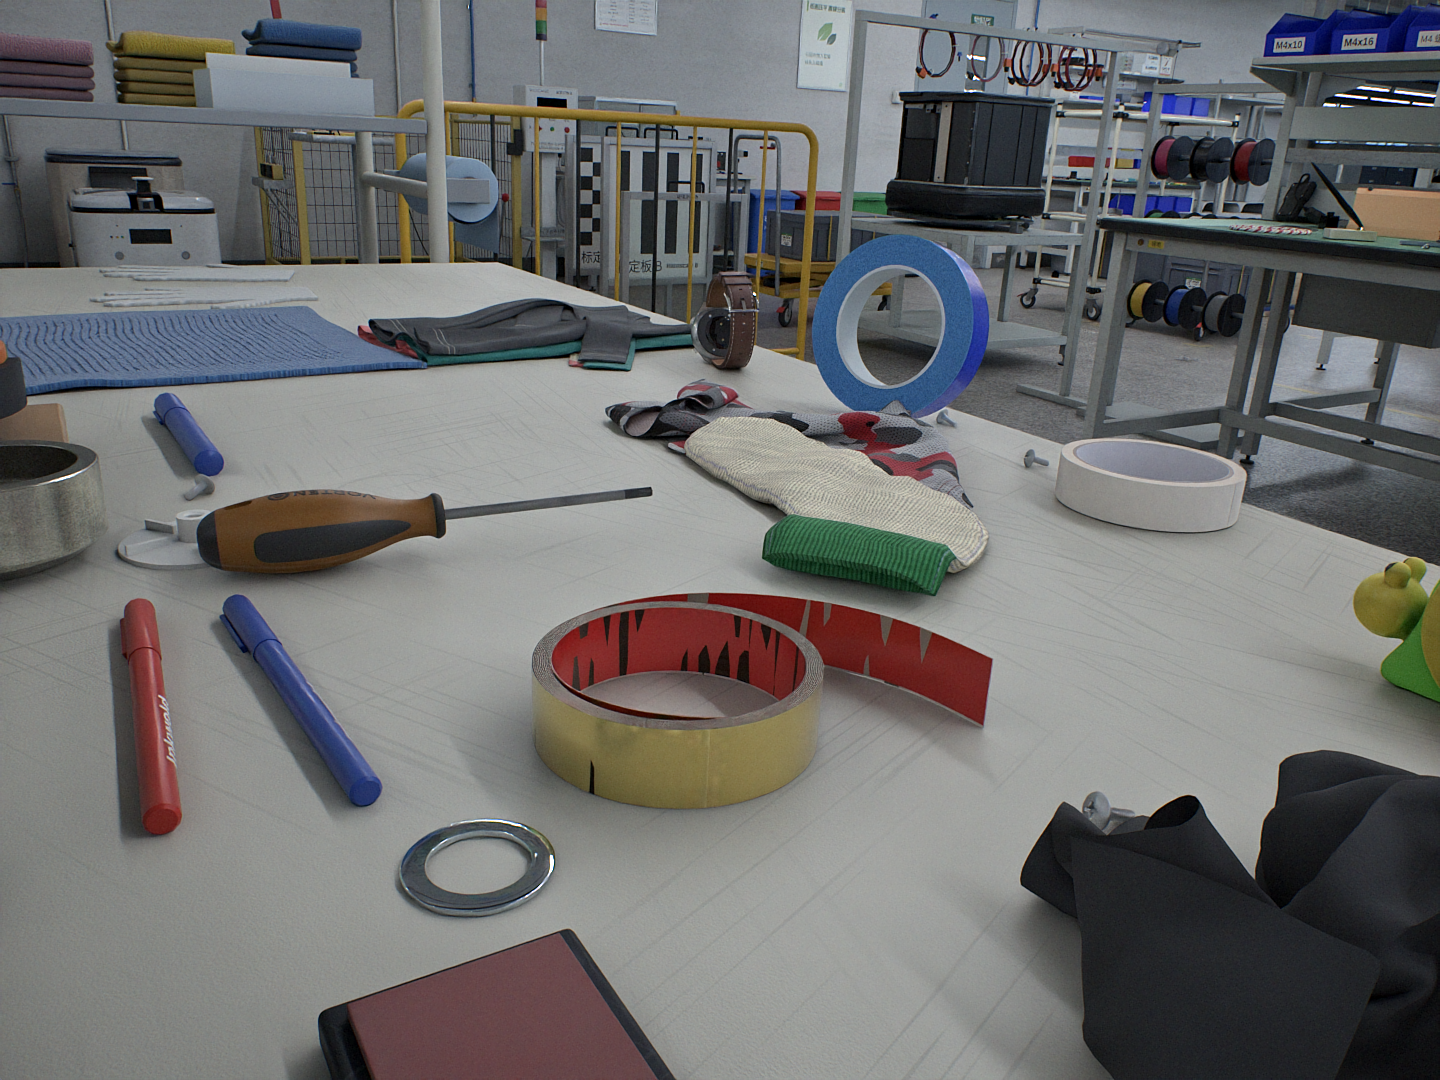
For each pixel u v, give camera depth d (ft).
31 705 1.130
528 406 2.451
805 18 26.061
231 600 1.326
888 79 27.778
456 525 1.699
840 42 26.738
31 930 0.822
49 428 1.835
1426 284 7.967
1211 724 1.213
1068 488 1.926
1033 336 17.048
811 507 1.761
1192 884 0.725
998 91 29.671
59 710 1.123
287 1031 0.743
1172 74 32.789
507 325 3.185
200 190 20.767
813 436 2.245
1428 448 10.835
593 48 23.728
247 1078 0.706
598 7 23.498
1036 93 30.363
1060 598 1.537
